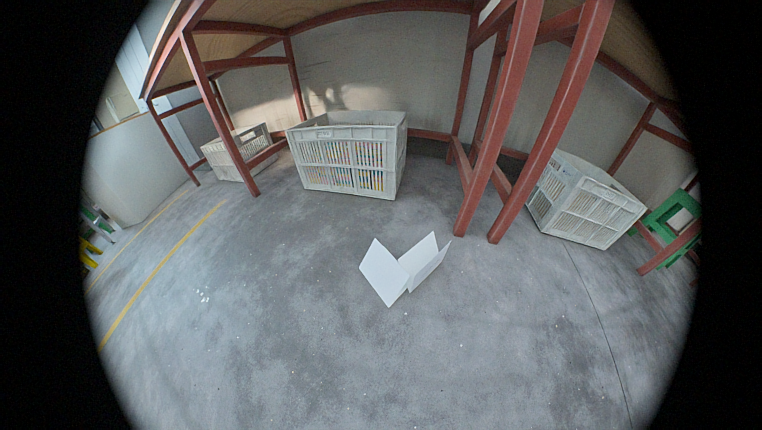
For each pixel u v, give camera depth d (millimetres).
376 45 638
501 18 210
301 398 231
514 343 296
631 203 288
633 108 317
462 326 339
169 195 861
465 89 631
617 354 197
